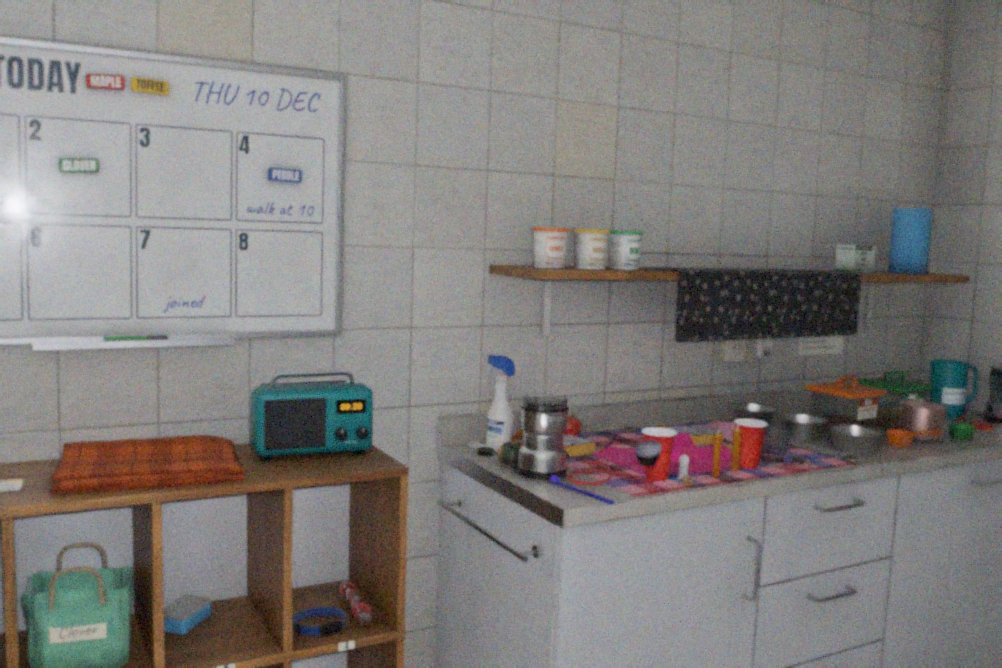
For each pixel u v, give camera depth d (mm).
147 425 1950
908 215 2857
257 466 1867
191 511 2007
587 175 2430
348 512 2193
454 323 2286
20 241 1778
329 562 2183
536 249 2214
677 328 2314
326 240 2085
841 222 2933
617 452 2237
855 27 2865
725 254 2703
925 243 2862
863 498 2254
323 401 1926
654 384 2626
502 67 2269
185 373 1977
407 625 2319
